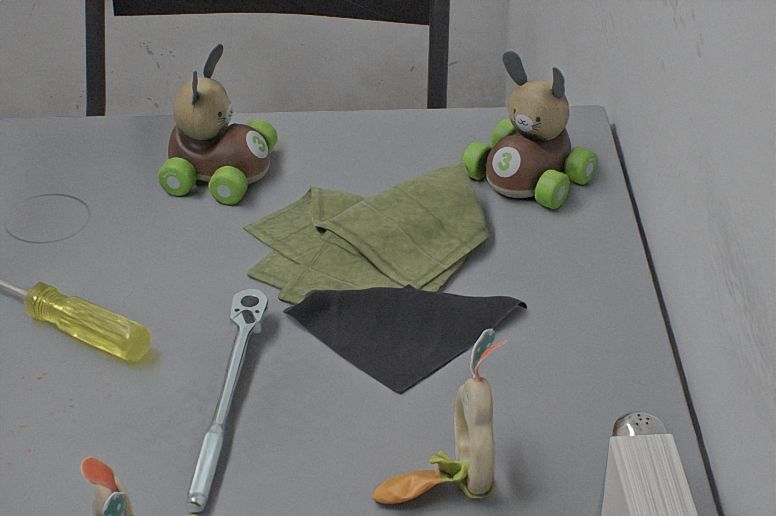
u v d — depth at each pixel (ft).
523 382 3.925
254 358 3.998
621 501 3.069
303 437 3.774
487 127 4.833
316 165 4.674
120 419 3.824
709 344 3.749
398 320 4.071
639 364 3.977
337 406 3.858
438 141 4.773
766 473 3.276
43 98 7.948
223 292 4.207
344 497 3.620
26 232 4.418
